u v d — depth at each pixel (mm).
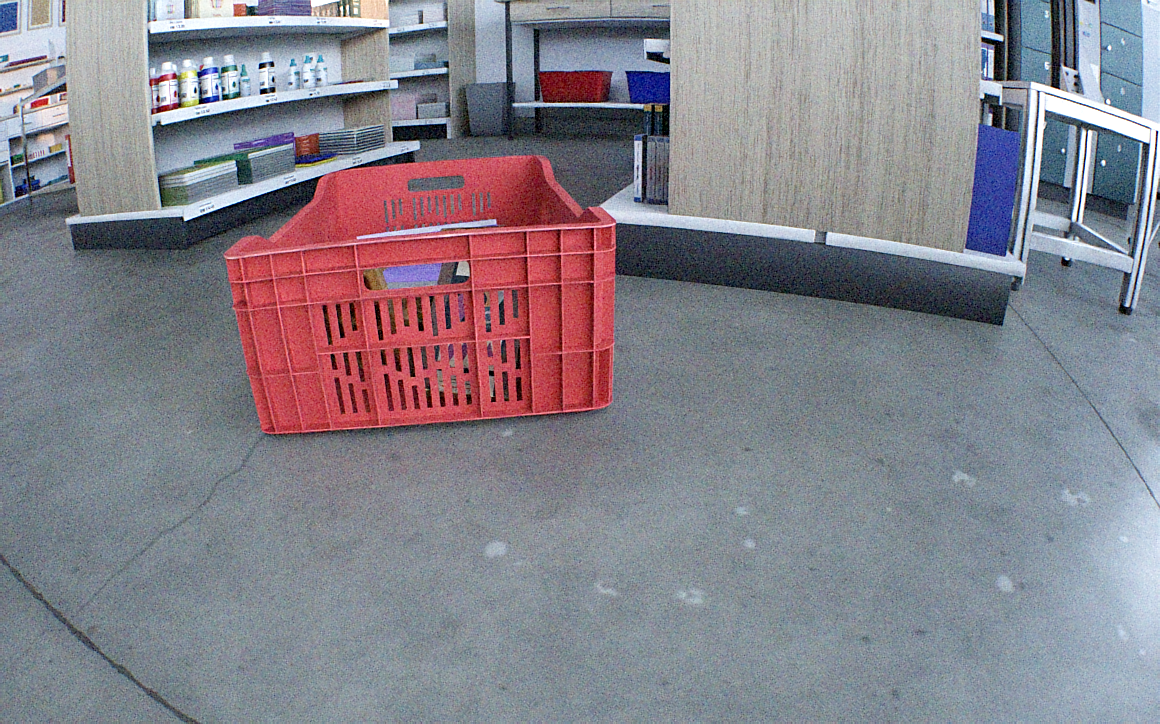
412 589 456
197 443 635
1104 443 579
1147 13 2162
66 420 669
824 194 968
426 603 443
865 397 718
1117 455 551
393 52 4090
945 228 913
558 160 2663
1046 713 286
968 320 959
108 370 813
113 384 769
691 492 566
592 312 641
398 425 655
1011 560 435
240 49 1904
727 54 922
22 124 2777
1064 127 2504
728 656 391
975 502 516
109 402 718
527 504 555
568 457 623
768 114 944
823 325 930
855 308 1000
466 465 611
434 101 4090
